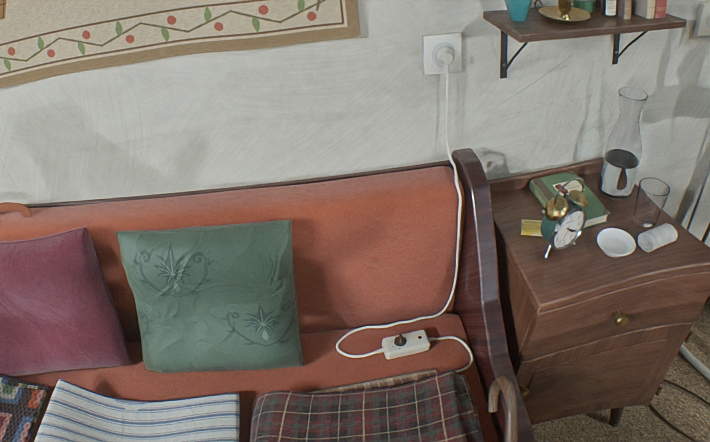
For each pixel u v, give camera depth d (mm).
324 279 1035
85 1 982
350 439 738
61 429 817
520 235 916
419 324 1006
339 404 817
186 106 1068
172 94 1060
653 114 980
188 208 1039
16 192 1197
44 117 1105
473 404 744
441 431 694
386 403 795
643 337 772
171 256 933
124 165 1139
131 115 1086
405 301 1042
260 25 969
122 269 1069
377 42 982
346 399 828
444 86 1007
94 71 1052
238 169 1120
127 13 985
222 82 1041
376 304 1048
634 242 758
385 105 1034
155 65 1037
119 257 1056
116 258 1058
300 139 1080
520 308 825
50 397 967
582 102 989
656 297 724
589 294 721
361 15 963
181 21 989
